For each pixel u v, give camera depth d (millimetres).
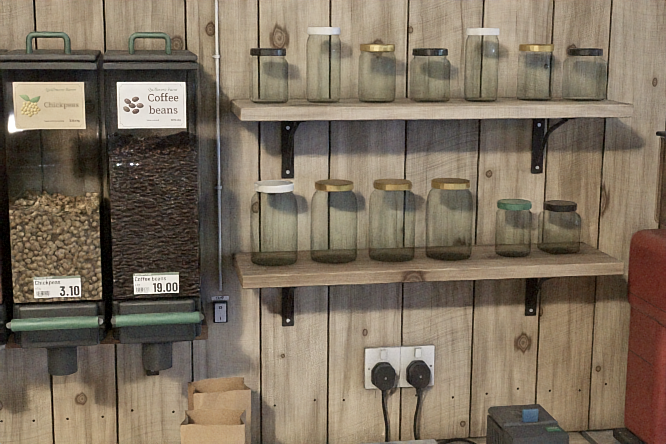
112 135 1998
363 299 2176
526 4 2120
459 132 2145
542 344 2265
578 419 2313
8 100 1799
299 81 2070
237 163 2079
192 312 1760
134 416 2137
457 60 2117
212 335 2135
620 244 2254
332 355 2186
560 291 2249
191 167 1797
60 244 1783
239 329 2143
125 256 1806
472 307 2222
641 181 2235
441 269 1986
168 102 1765
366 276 1961
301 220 2123
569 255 2102
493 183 2178
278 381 2177
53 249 1782
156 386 2133
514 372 2265
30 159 2009
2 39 1960
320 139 2099
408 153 2135
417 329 2208
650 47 2183
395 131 2122
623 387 2318
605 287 2266
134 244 1804
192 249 1823
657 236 2122
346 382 2203
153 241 1809
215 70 2039
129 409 2132
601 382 2306
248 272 1943
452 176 2160
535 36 2136
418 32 2092
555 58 2152
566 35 2147
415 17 2086
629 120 2205
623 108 1988
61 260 1788
